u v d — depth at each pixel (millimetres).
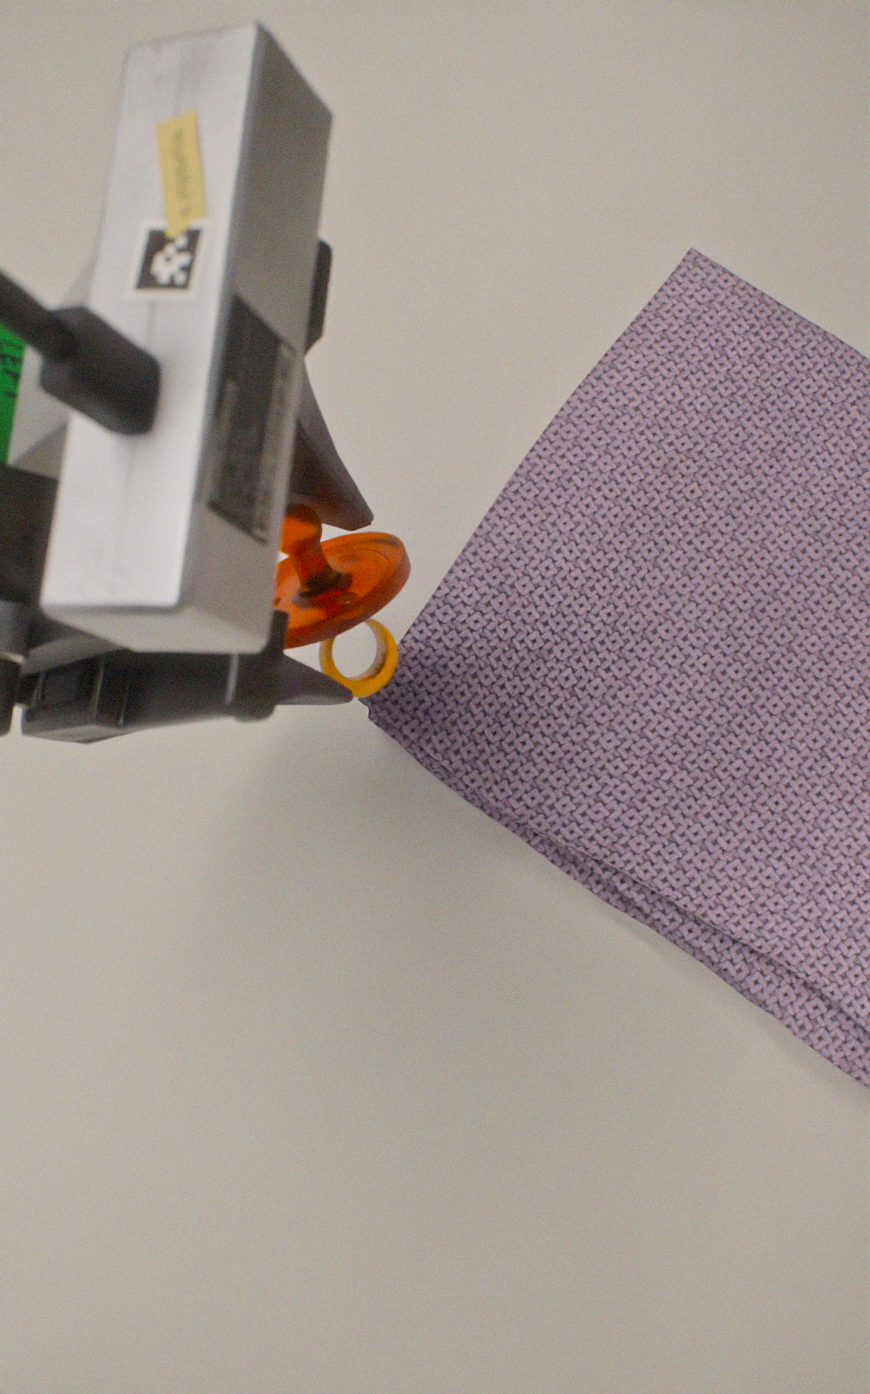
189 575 186
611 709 436
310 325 264
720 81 523
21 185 512
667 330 459
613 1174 433
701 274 466
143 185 201
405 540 480
